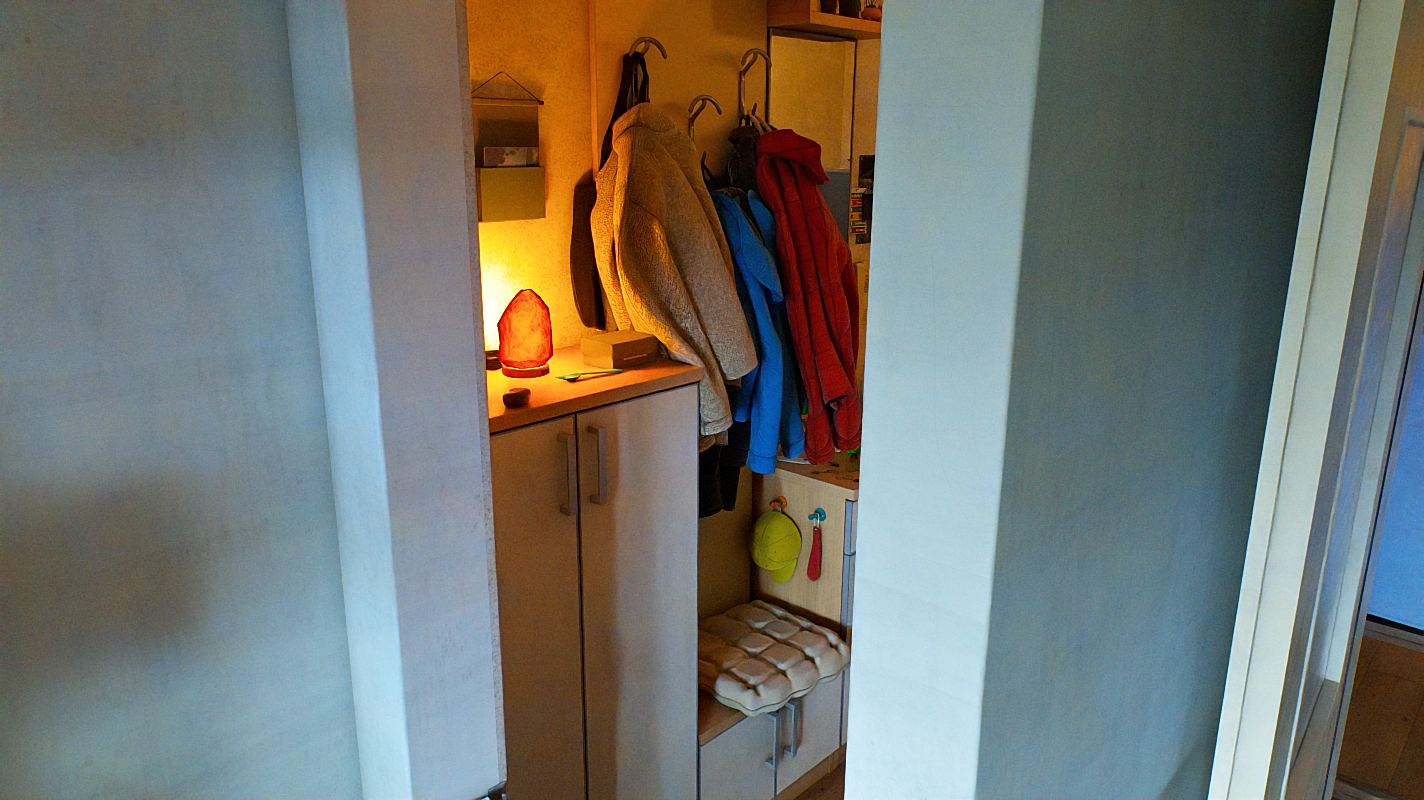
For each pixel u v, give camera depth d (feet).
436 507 4.502
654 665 7.073
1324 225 2.407
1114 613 3.032
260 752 4.598
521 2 6.644
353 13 3.811
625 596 6.714
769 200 7.972
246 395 4.250
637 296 6.764
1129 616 3.154
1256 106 3.183
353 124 3.896
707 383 6.900
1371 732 10.148
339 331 4.293
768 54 8.477
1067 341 2.376
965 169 2.148
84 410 3.800
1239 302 3.456
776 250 8.074
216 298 4.086
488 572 4.794
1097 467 2.689
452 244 4.318
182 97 3.859
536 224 7.063
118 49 3.671
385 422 4.230
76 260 3.691
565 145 7.130
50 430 3.728
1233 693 2.719
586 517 6.306
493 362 6.672
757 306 7.572
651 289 6.950
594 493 6.321
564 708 6.469
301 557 4.574
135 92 3.737
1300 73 3.505
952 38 2.113
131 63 3.710
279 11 4.070
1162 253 2.769
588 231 7.272
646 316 6.774
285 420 4.399
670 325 6.821
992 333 2.176
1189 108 2.718
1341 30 2.275
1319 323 2.454
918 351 2.314
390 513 4.328
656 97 7.616
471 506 4.647
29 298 3.603
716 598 9.320
